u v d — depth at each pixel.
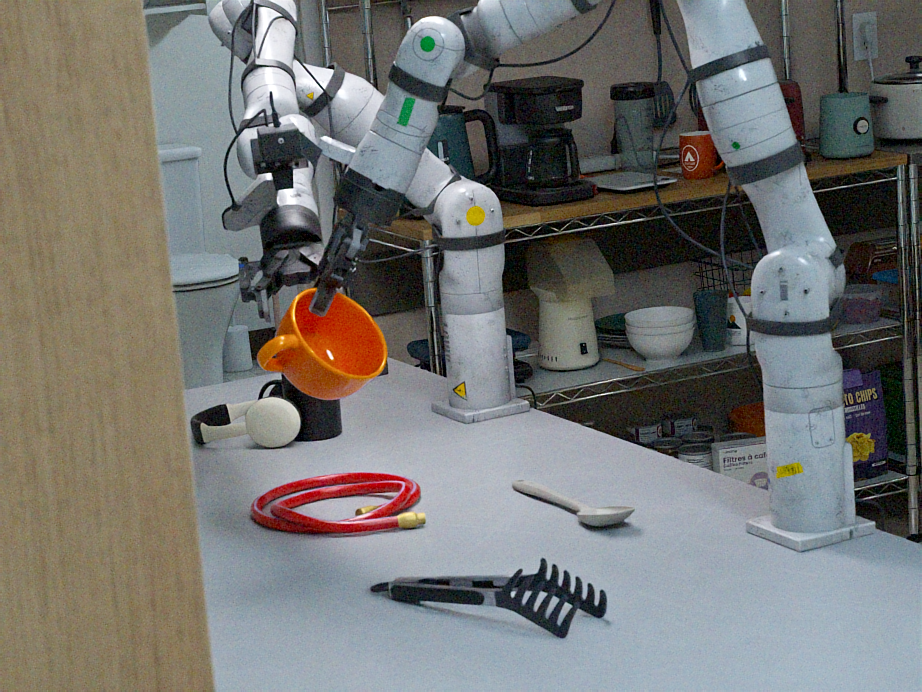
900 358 5.906
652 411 5.600
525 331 5.412
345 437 3.395
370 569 2.760
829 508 2.713
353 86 3.314
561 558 2.743
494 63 2.741
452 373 3.445
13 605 1.065
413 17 5.166
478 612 2.574
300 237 2.877
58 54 1.035
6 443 1.052
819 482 2.704
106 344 1.066
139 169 1.060
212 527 2.988
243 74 3.139
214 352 7.284
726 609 2.518
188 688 1.110
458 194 3.371
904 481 5.404
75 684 1.084
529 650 2.440
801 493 2.708
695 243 2.751
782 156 2.668
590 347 5.087
